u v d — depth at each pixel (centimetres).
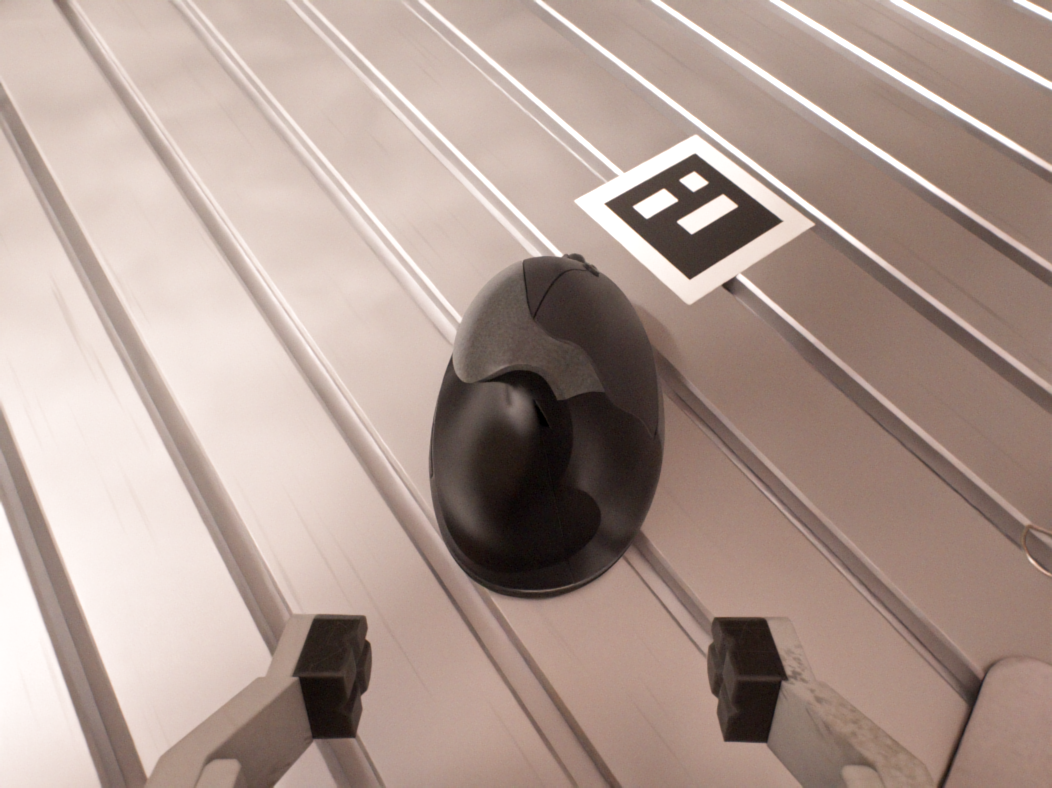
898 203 31.3
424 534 24.8
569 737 21.4
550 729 21.5
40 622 22.2
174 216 31.3
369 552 23.2
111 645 21.8
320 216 31.3
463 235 30.6
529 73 36.5
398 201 31.7
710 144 34.3
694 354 27.2
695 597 22.4
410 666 21.3
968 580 22.5
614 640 21.7
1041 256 29.6
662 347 27.4
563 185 32.1
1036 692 20.5
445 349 27.4
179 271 29.7
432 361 27.1
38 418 26.0
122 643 21.8
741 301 30.0
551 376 18.6
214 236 32.3
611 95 35.5
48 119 34.9
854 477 24.4
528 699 21.9
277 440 25.4
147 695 21.0
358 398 26.3
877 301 28.4
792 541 23.3
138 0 40.3
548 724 21.6
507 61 37.0
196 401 26.3
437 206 31.5
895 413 25.9
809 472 24.6
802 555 23.0
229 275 29.5
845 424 25.5
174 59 37.3
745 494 24.1
